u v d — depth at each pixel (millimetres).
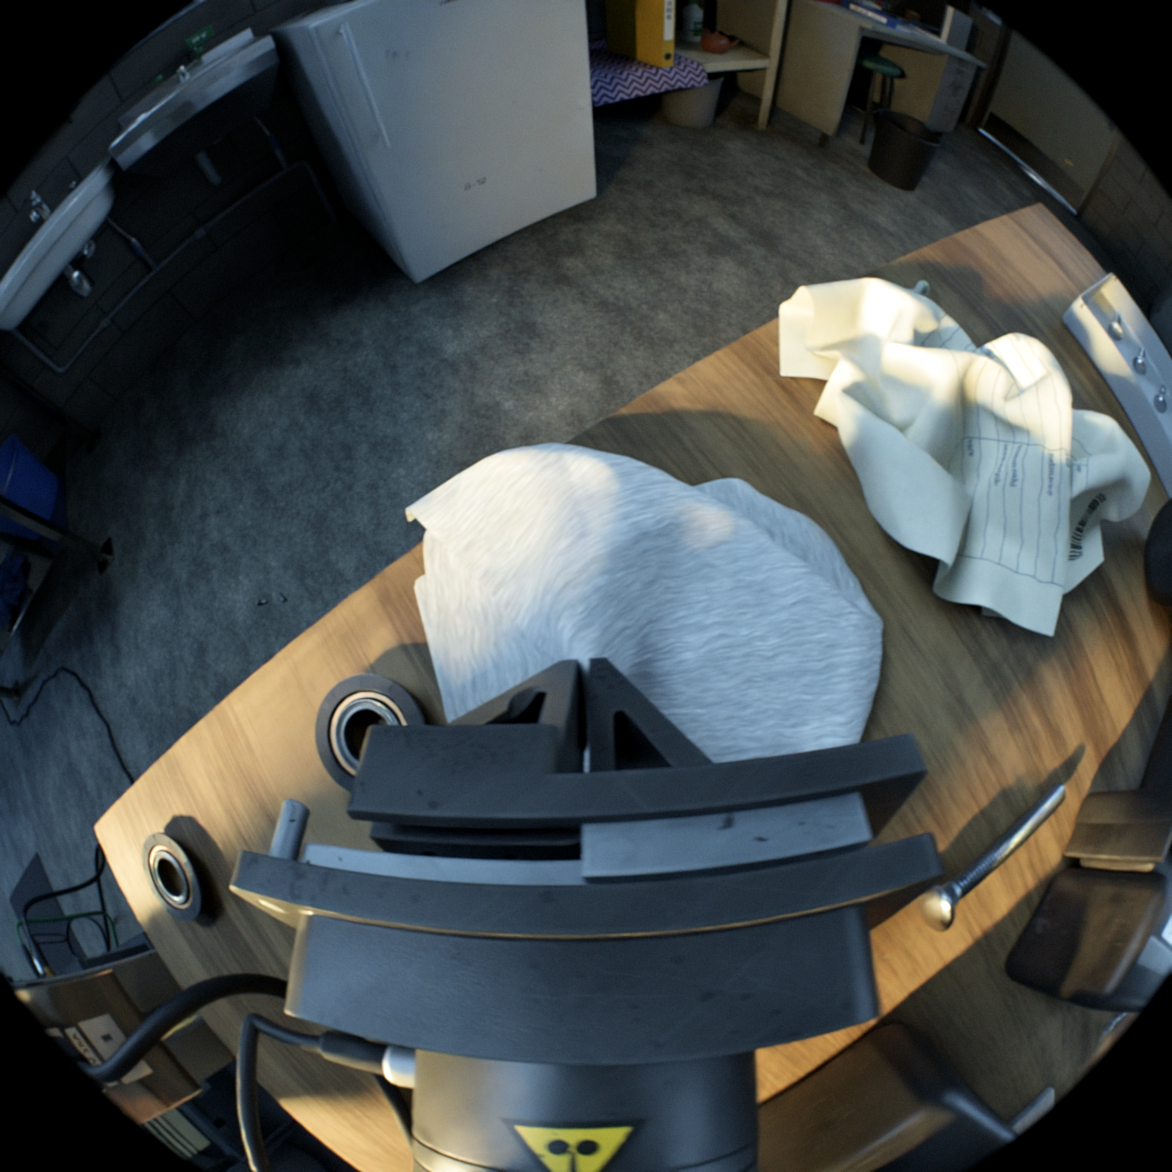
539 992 52
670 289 1183
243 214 1091
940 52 796
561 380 1127
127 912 850
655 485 150
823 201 1280
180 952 134
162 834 141
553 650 138
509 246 1248
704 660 149
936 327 153
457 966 55
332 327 1216
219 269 1200
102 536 1123
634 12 816
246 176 975
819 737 137
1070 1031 89
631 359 1133
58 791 936
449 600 161
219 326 1273
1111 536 157
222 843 147
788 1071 118
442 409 1126
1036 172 1481
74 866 874
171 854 140
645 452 173
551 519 153
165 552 1090
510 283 1210
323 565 1054
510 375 1138
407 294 1225
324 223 1342
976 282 193
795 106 1284
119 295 957
